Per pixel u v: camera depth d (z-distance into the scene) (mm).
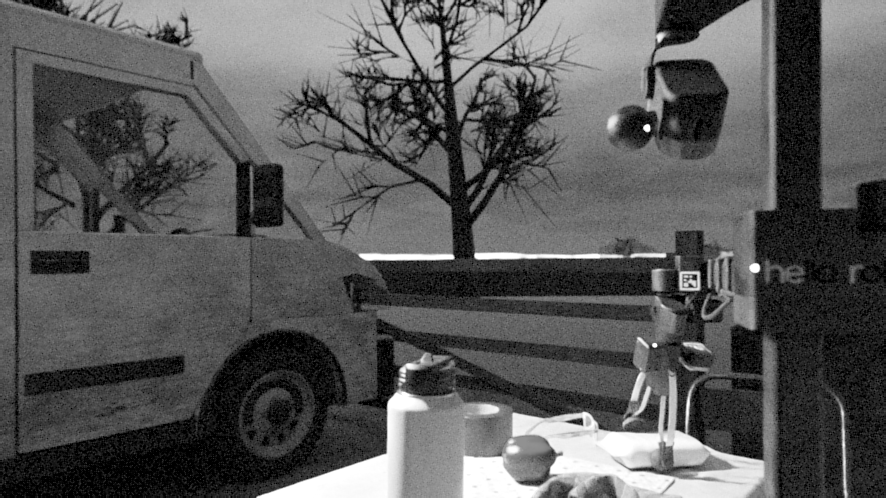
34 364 2353
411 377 704
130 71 2624
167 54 2743
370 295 4313
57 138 4094
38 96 3398
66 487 3088
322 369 3436
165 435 2728
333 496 985
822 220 481
